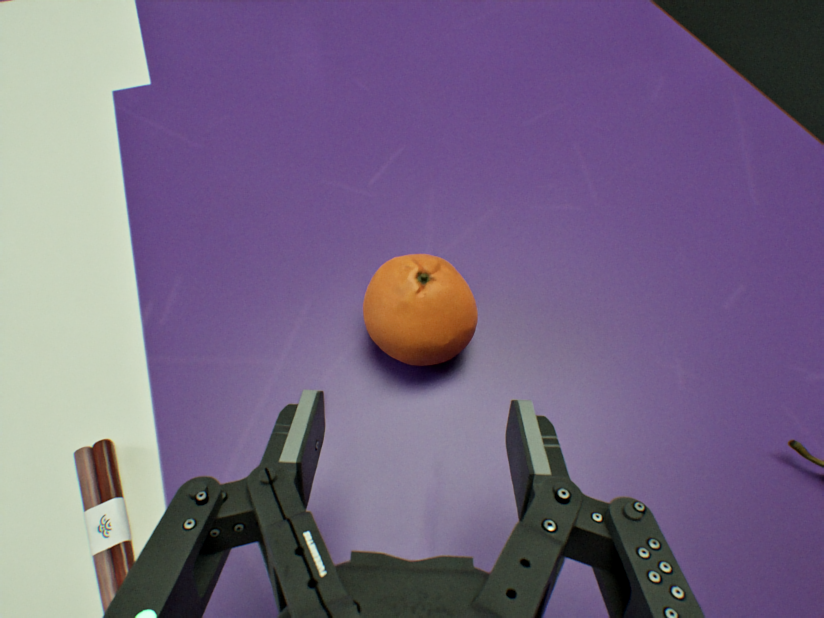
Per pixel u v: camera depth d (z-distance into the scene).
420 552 0.227
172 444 0.249
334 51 0.433
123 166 0.350
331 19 0.460
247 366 0.273
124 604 0.115
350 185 0.348
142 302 0.292
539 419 0.181
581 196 0.350
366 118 0.387
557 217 0.339
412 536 0.230
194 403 0.260
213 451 0.248
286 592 0.114
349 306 0.295
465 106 0.399
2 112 0.376
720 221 0.342
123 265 0.305
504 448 0.253
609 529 0.141
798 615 0.218
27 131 0.366
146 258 0.309
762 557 0.230
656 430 0.261
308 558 0.121
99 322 0.284
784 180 0.366
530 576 0.119
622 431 0.260
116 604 0.115
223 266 0.307
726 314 0.302
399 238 0.324
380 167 0.358
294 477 0.155
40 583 0.215
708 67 0.440
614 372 0.278
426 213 0.336
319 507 0.236
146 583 0.120
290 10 0.466
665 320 0.298
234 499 0.147
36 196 0.333
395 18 0.465
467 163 0.364
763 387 0.277
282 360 0.275
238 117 0.382
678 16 0.485
